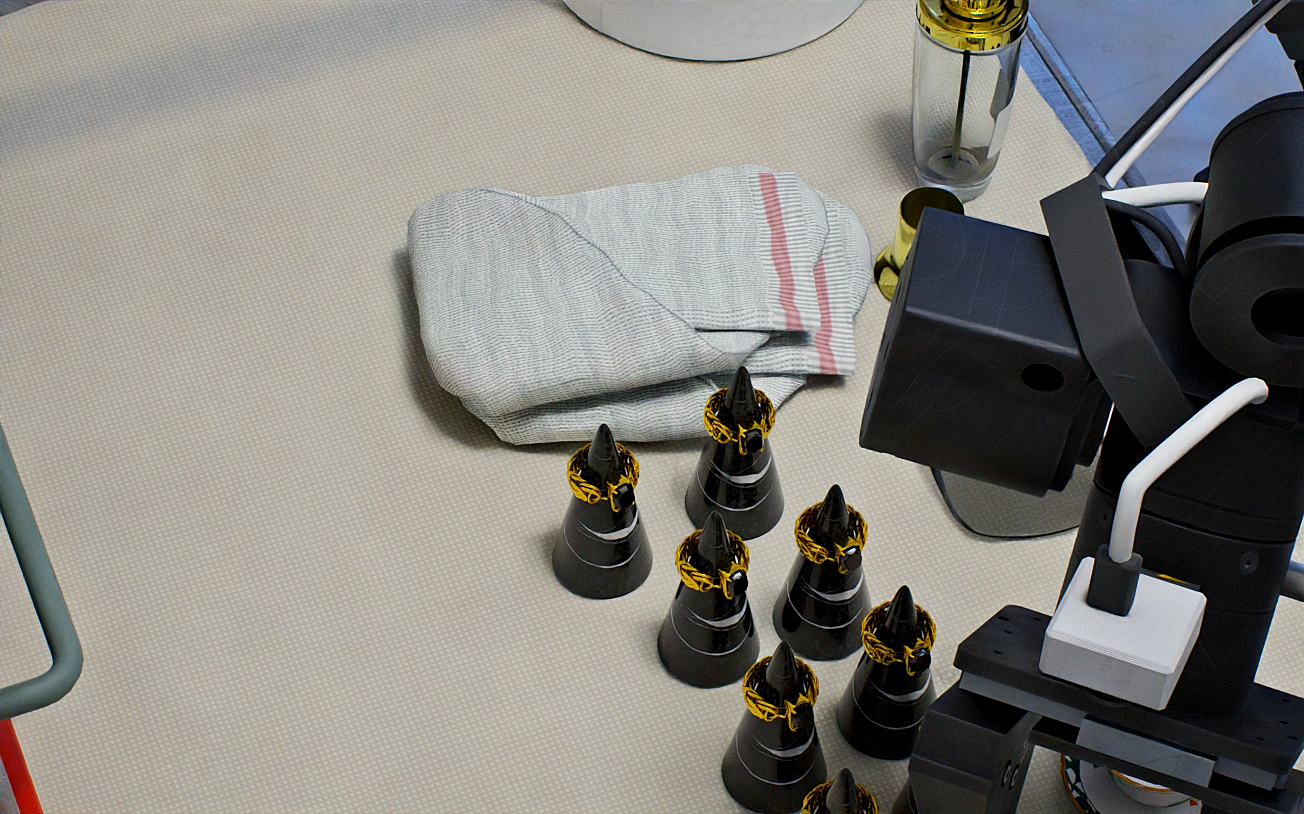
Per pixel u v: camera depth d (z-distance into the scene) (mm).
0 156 1353
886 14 1405
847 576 1178
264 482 1249
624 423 1244
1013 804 1053
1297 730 997
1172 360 957
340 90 1377
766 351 1268
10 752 1127
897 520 1241
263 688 1192
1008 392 968
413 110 1368
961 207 1287
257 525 1236
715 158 1354
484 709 1187
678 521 1239
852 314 1296
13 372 1282
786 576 1224
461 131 1362
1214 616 979
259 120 1365
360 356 1287
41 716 1183
